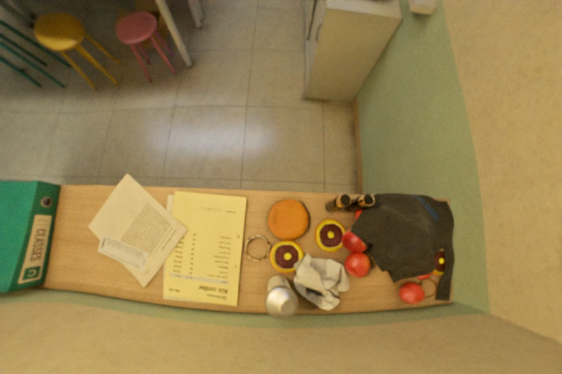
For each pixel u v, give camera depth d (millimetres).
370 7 907
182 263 572
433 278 590
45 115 1613
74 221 586
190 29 1788
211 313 555
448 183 695
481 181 553
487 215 529
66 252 570
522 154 445
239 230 592
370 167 1381
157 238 586
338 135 1640
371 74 1325
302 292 536
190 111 1641
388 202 598
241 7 1847
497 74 501
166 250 576
